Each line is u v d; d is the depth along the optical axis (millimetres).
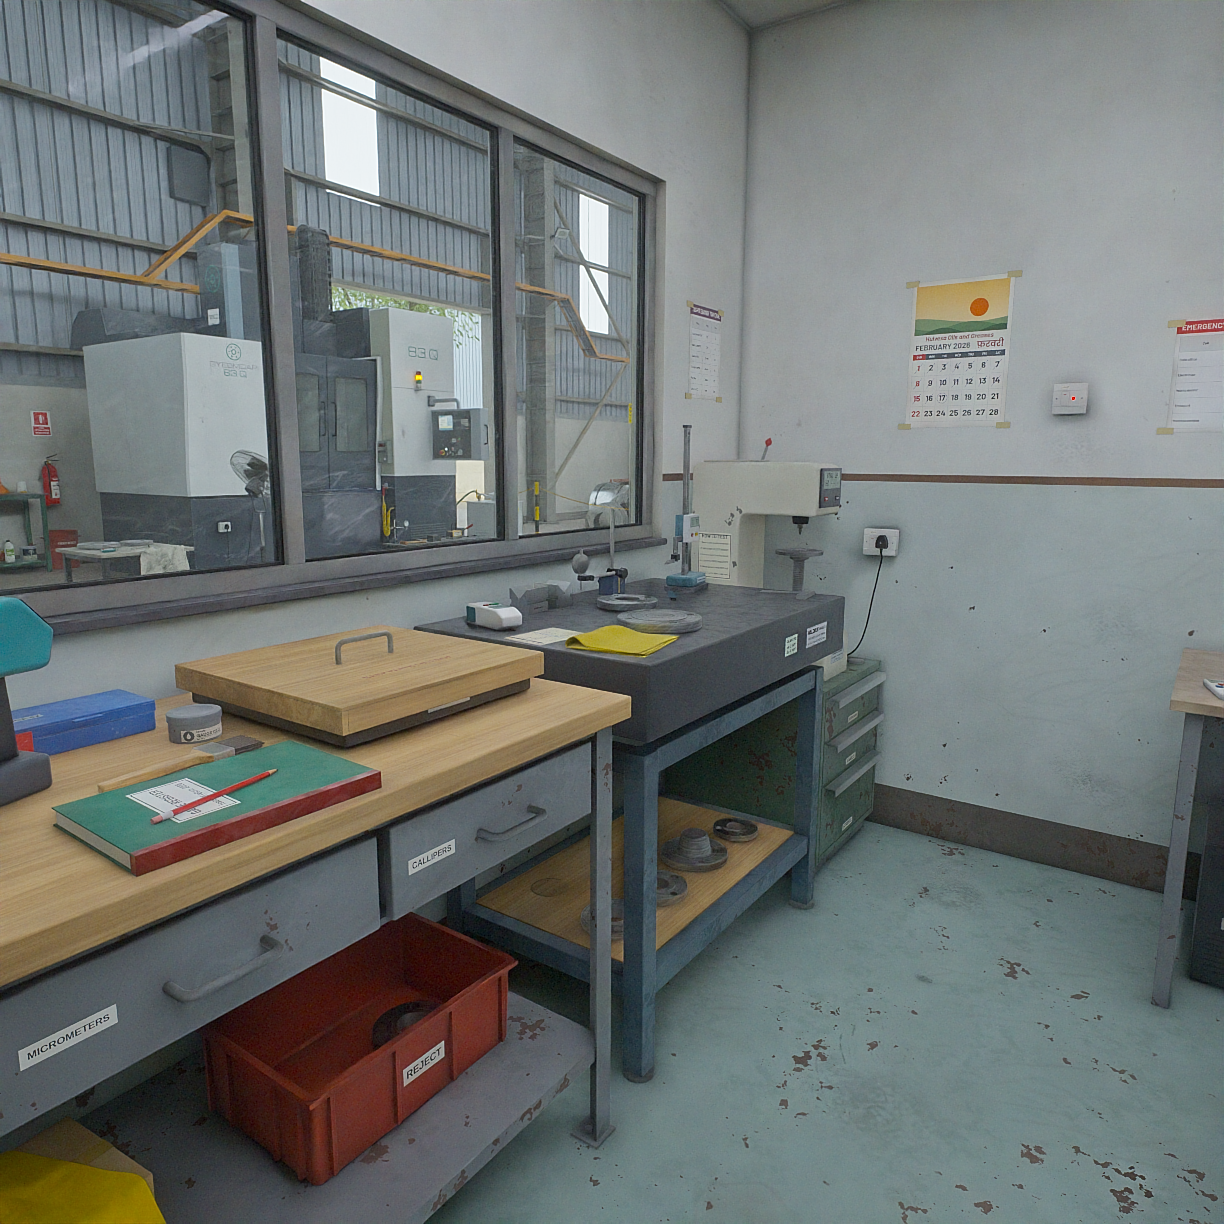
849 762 2773
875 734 2969
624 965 1775
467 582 2099
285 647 1561
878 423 2882
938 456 2786
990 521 2723
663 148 2594
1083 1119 1699
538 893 2121
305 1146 1285
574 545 2489
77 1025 824
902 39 2682
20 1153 1161
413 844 1161
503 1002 1586
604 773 1527
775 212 2987
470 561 2144
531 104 2115
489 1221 1466
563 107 2211
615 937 1904
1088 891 2597
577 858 2307
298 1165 1286
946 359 2732
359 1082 1329
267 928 987
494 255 2151
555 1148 1622
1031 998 2080
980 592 2768
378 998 1734
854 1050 1894
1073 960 2239
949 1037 1938
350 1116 1322
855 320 2880
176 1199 1270
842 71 2797
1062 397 2523
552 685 1595
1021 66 2510
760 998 2075
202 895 894
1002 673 2763
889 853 2840
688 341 2820
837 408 2954
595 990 1579
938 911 2478
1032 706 2725
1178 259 2359
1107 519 2538
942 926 2398
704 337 2898
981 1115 1709
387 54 1803
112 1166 1143
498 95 2022
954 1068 1840
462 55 1921
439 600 2029
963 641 2819
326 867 1047
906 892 2585
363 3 1702
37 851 918
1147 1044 1918
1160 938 2028
